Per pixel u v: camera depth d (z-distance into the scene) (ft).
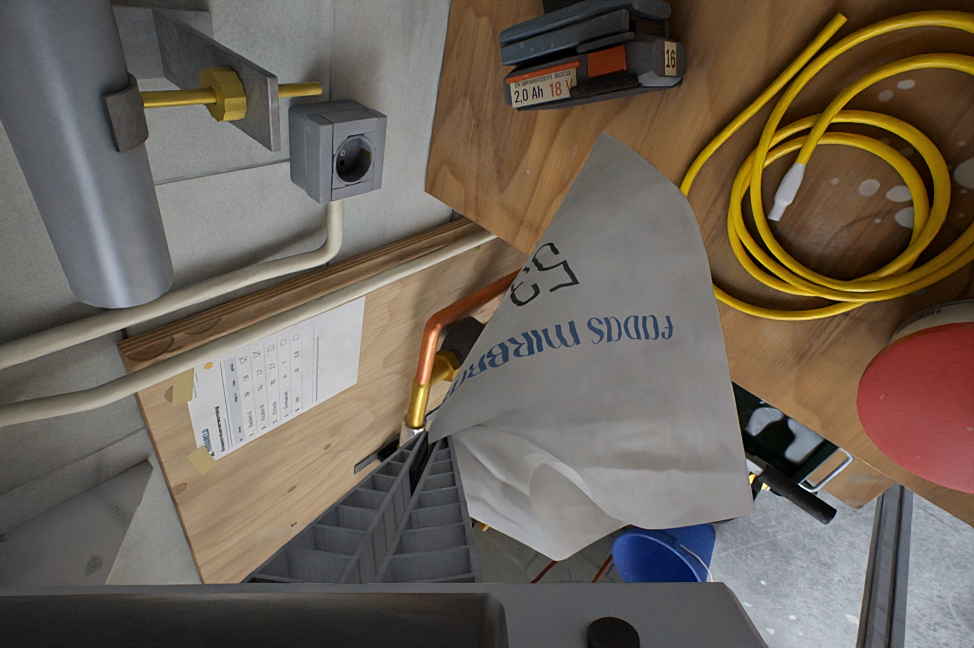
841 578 4.496
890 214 1.045
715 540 5.246
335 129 1.299
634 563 5.384
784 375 1.314
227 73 0.858
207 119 1.189
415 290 2.185
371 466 2.840
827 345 1.219
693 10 1.131
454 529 0.375
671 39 1.080
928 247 1.027
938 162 0.950
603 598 0.215
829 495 4.272
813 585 4.705
